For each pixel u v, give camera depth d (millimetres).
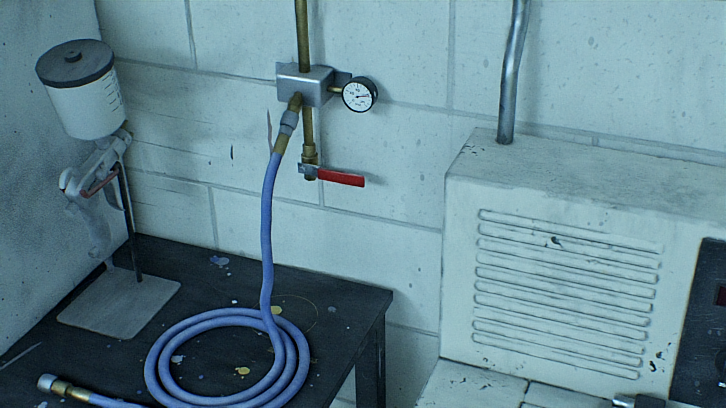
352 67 1314
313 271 1542
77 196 1285
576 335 1189
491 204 1140
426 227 1409
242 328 1397
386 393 1625
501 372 1275
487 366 1276
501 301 1209
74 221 1454
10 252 1328
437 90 1282
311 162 1377
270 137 1433
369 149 1375
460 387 1254
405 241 1437
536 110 1241
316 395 1274
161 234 1634
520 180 1127
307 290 1474
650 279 1106
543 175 1137
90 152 1459
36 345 1372
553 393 1241
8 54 1250
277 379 1302
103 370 1324
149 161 1555
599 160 1166
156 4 1386
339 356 1340
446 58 1252
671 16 1112
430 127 1316
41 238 1387
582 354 1200
